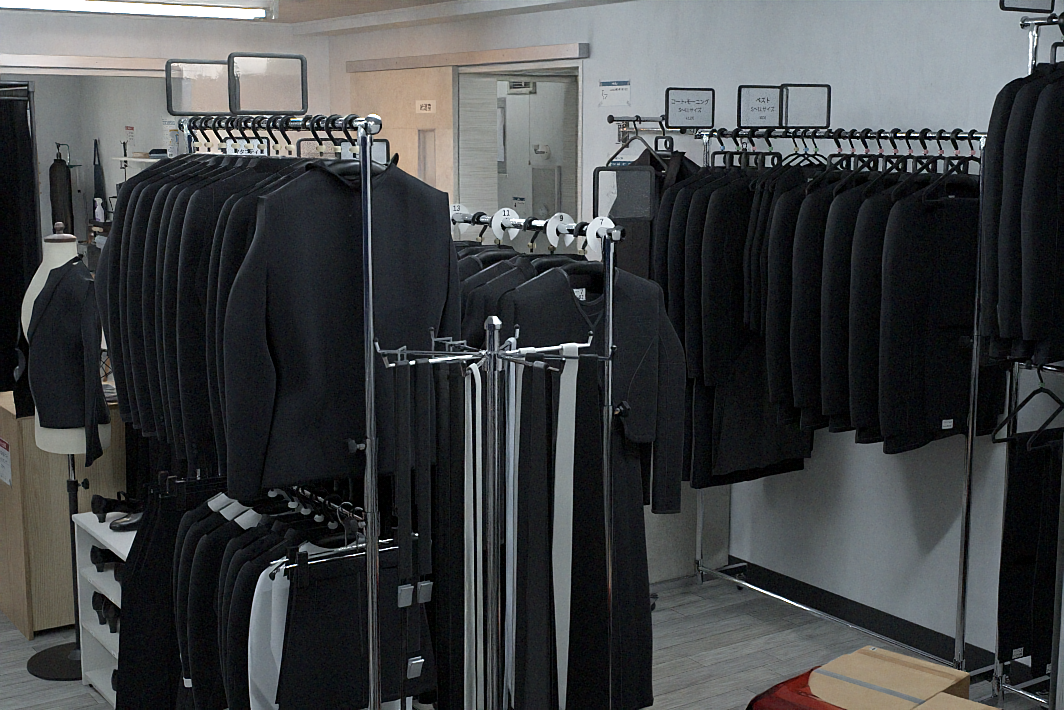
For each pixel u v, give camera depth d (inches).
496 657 101.94
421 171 294.87
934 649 192.06
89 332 177.25
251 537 124.07
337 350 112.09
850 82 196.28
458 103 282.43
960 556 172.31
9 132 260.60
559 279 124.50
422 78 290.11
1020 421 177.68
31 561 198.02
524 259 129.15
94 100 488.62
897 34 188.70
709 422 198.10
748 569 222.07
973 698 179.52
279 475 109.84
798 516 212.19
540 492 94.89
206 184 119.31
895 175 176.20
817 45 200.83
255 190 110.73
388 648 119.08
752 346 198.04
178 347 117.16
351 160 110.79
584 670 101.02
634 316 129.77
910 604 195.35
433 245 114.92
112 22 300.13
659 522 216.59
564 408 102.82
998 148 150.15
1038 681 173.74
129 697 138.95
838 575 206.33
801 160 185.92
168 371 120.16
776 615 209.67
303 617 114.78
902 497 194.87
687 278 192.99
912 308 165.97
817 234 175.97
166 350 119.86
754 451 200.90
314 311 110.10
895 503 196.02
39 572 198.84
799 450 206.03
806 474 210.01
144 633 136.51
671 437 135.29
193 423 118.36
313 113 328.47
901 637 196.81
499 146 383.43
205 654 128.01
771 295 179.24
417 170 294.92
